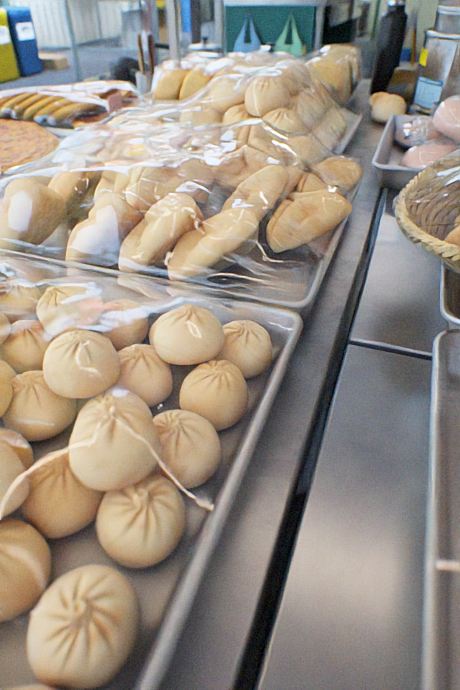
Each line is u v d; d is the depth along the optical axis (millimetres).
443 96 1103
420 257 615
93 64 6678
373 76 1358
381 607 277
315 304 530
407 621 271
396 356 457
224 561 299
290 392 419
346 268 594
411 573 292
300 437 379
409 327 494
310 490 340
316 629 268
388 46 1292
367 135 1078
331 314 514
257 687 247
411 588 285
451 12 1040
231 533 314
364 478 347
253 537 312
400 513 325
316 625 269
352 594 283
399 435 379
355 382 429
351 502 332
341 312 517
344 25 3863
